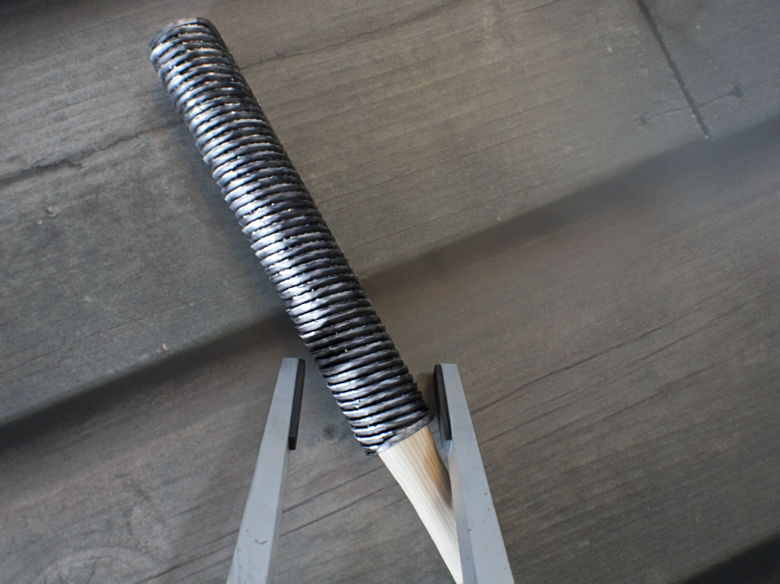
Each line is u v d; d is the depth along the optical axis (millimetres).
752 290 219
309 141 217
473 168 219
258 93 218
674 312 216
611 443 208
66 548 192
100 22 218
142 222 209
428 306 211
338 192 215
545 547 201
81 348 201
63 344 201
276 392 181
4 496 193
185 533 195
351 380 182
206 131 192
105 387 200
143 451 198
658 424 210
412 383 187
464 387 207
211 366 203
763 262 221
